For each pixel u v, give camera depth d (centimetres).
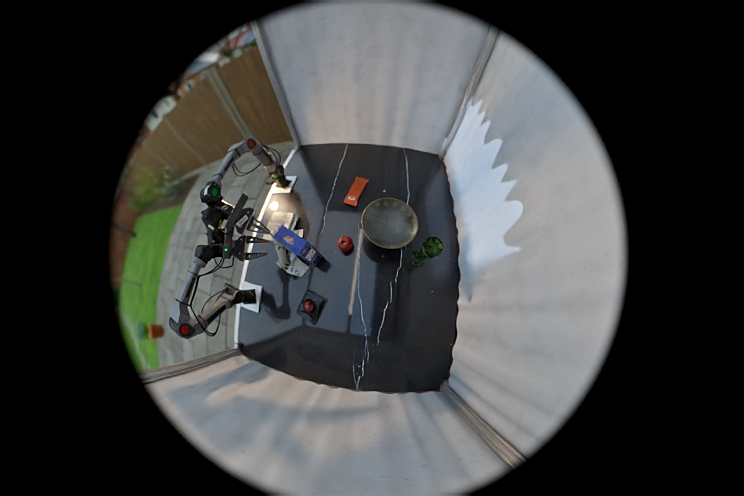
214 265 148.3
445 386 49.3
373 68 41.3
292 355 56.0
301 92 53.0
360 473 11.9
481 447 13.4
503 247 39.0
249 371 43.3
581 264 11.9
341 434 25.2
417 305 63.4
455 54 24.8
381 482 9.3
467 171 60.9
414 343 58.6
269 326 59.3
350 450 19.5
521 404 14.8
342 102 62.0
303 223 74.0
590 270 9.6
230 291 48.3
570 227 15.0
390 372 54.8
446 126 67.6
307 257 55.9
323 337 59.2
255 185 183.9
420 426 29.1
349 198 75.7
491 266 45.5
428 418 32.4
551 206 19.7
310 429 24.9
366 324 61.2
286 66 35.2
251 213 44.1
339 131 83.6
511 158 31.8
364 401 44.4
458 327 58.5
